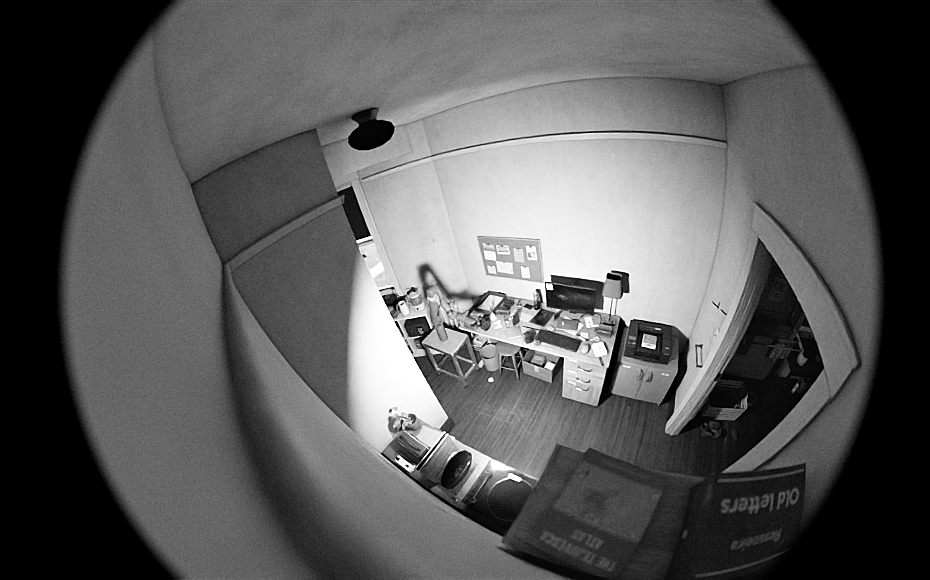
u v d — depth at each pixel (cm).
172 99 13.1
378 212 284.5
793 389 95.9
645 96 117.3
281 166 97.2
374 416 170.4
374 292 161.1
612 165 163.7
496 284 309.4
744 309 90.4
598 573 24.6
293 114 68.9
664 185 146.7
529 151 195.6
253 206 90.1
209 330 14.0
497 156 214.3
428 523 26.8
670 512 31.0
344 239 137.6
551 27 49.7
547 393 265.0
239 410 10.1
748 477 19.7
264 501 5.1
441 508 68.1
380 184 266.6
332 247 132.0
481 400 278.9
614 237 195.9
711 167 114.5
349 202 277.1
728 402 158.6
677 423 162.9
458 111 204.9
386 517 16.5
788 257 43.3
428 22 39.8
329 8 21.2
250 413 10.2
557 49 71.9
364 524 5.9
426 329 331.7
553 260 245.6
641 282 201.3
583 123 157.0
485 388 292.0
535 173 204.8
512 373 301.7
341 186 264.6
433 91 121.3
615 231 192.5
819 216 20.9
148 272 5.8
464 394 291.2
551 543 34.5
